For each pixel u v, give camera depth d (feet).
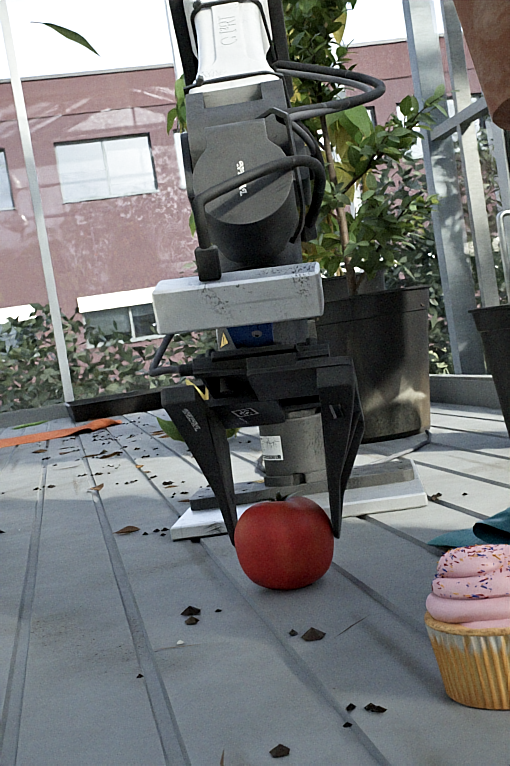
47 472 5.444
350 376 1.987
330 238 5.046
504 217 11.434
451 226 13.584
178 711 1.545
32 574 2.823
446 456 3.756
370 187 4.176
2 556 3.111
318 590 2.118
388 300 4.424
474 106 12.114
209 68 2.470
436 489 3.096
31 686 1.785
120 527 3.296
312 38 4.477
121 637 1.999
